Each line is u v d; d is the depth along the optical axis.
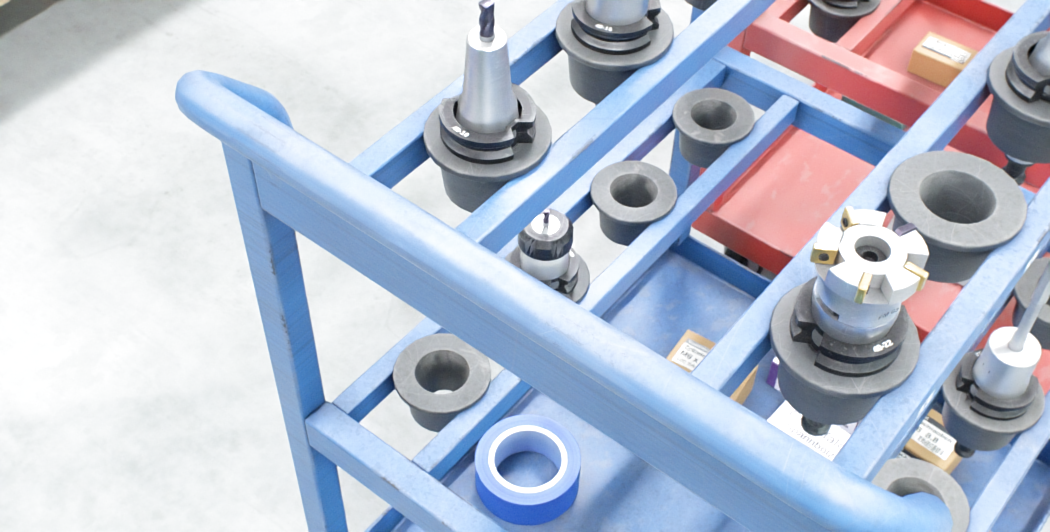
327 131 2.107
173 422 1.728
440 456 1.071
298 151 0.680
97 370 1.782
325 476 1.176
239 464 1.686
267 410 1.743
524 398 1.549
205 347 1.811
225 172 2.041
